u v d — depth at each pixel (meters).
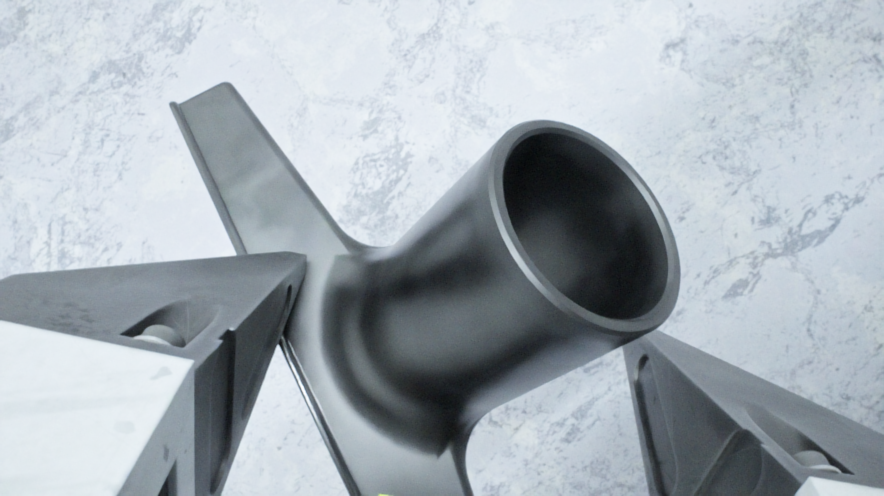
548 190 0.125
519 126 0.104
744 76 0.253
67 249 0.292
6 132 0.302
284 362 0.273
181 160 0.287
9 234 0.298
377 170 0.273
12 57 0.304
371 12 0.278
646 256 0.115
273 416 0.273
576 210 0.126
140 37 0.294
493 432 0.259
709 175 0.253
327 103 0.278
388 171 0.272
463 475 0.126
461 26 0.272
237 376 0.089
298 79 0.281
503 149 0.100
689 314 0.251
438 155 0.270
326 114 0.278
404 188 0.271
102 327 0.072
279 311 0.117
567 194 0.124
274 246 0.136
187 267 0.103
